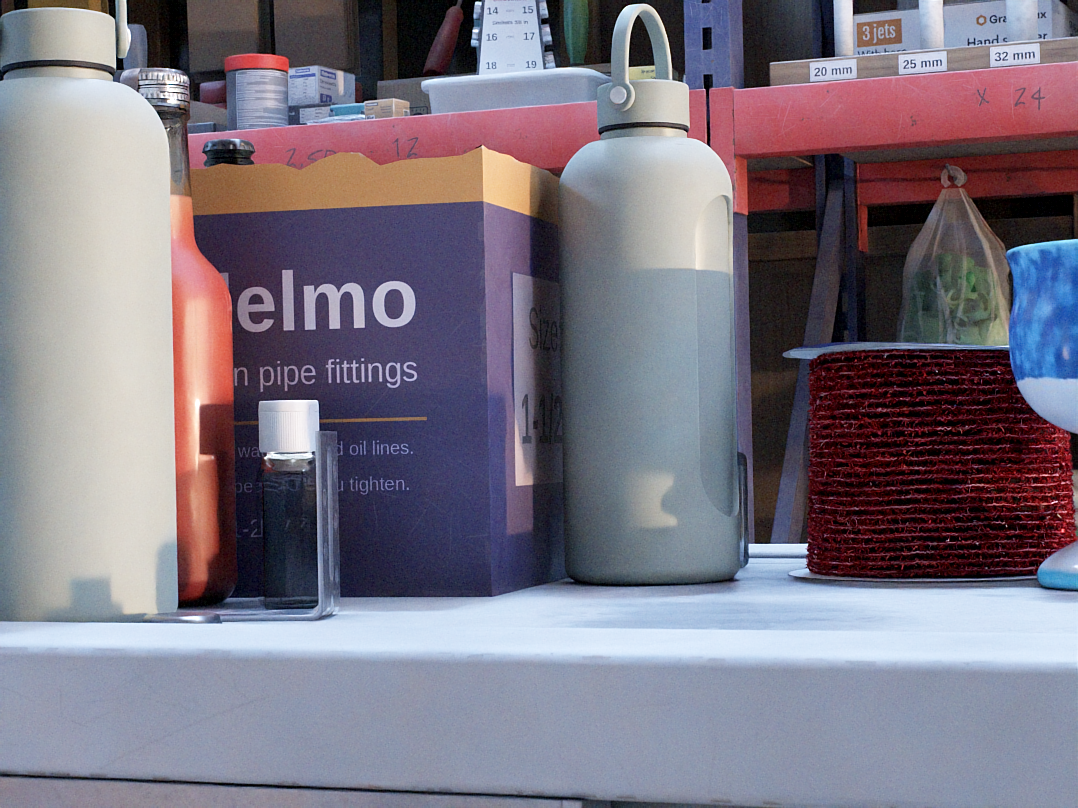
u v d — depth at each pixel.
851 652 0.594
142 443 0.803
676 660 0.602
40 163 0.788
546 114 2.430
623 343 0.979
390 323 0.943
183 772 0.657
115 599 0.793
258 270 0.958
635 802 0.640
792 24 3.194
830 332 2.783
